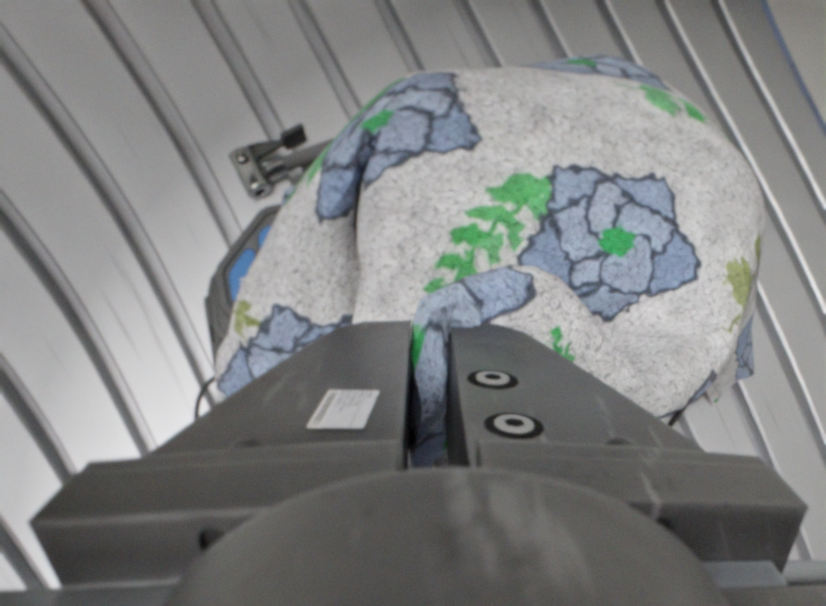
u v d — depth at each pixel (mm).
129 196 226
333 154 123
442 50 263
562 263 148
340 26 245
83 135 218
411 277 136
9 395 223
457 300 112
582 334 134
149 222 231
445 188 126
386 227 127
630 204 150
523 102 129
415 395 117
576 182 140
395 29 263
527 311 125
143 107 223
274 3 234
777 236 347
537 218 138
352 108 263
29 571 239
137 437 249
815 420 374
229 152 238
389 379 89
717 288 168
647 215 154
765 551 67
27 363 222
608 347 139
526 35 276
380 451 58
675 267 163
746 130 330
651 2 296
